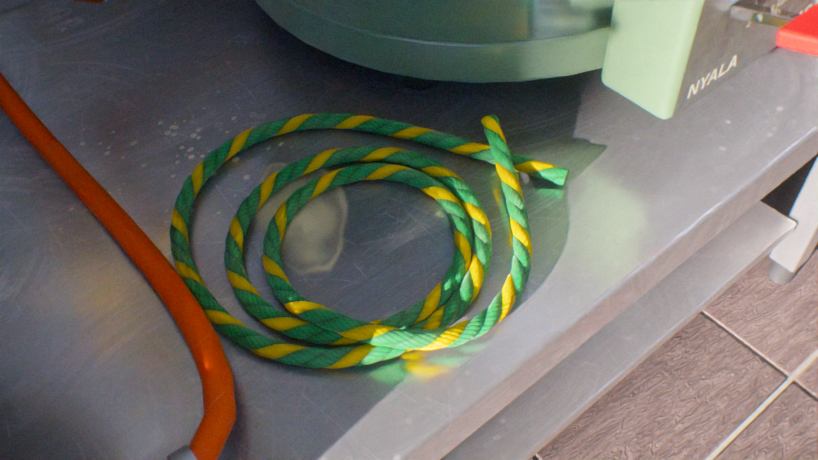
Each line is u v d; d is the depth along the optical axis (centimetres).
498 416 76.9
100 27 68.8
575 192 51.9
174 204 53.6
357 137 57.0
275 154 56.3
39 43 67.8
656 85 48.4
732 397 89.4
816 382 90.0
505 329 45.1
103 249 51.3
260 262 49.7
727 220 52.9
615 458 85.5
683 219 49.7
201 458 37.5
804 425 86.6
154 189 54.7
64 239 52.1
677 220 49.7
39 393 44.3
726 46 48.4
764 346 93.5
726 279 86.0
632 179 52.4
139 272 49.8
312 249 50.0
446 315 44.7
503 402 45.2
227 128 58.6
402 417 41.8
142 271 47.6
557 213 50.8
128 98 61.8
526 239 48.0
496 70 52.9
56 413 43.4
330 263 49.2
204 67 63.9
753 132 54.6
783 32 41.7
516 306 46.1
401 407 42.2
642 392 90.6
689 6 43.4
